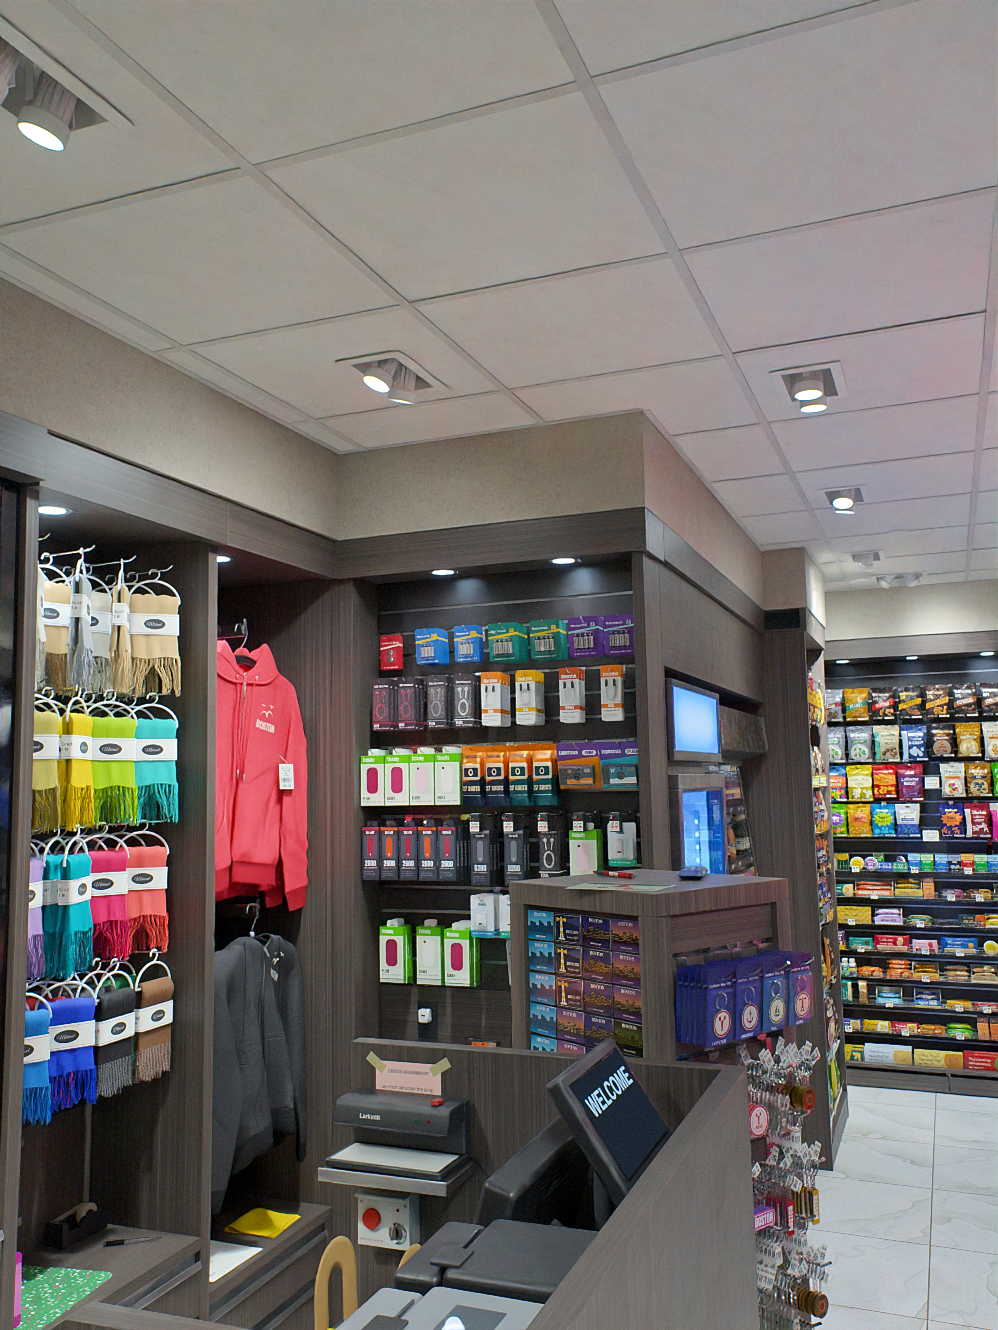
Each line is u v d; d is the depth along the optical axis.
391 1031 3.653
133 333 2.691
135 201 2.084
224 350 2.806
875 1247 4.251
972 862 6.426
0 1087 2.341
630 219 2.189
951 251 2.363
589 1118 1.315
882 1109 5.969
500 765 3.446
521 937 1.935
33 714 2.457
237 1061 3.123
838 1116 5.423
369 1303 1.054
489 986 3.543
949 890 6.478
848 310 2.646
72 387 2.558
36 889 2.565
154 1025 2.882
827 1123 5.081
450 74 1.735
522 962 1.930
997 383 3.166
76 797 2.639
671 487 3.625
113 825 2.964
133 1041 2.965
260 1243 3.214
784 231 2.245
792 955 1.812
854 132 1.916
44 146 1.827
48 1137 2.905
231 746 3.351
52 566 3.042
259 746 3.436
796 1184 1.757
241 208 2.122
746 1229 1.493
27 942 2.407
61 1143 2.945
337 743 3.623
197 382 2.994
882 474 4.087
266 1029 3.267
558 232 2.235
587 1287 0.902
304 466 3.478
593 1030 1.806
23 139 1.895
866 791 6.645
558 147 1.937
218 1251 3.160
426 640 3.594
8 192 2.059
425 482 3.558
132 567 3.171
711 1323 1.270
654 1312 1.055
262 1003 3.271
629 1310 0.982
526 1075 1.656
